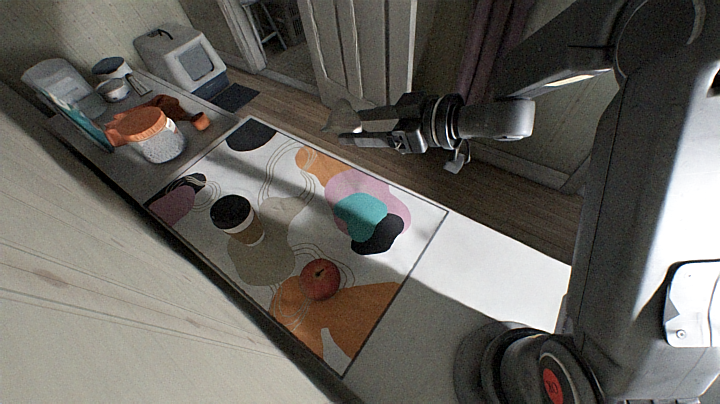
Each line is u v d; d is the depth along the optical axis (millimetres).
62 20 1811
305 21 1556
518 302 428
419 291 453
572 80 226
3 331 83
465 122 327
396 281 465
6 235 133
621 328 149
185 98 878
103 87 897
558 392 197
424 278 464
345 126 430
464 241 493
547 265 455
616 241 147
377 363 402
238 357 223
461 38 1185
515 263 462
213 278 561
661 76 119
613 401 170
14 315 92
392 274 472
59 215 217
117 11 2002
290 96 2152
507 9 944
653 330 142
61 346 95
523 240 1312
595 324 165
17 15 1660
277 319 450
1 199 166
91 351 103
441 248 490
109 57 2075
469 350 359
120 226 351
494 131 307
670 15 114
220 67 2176
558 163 1341
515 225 1359
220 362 186
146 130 642
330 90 1835
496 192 1476
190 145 747
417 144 360
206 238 551
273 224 553
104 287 160
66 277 139
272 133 709
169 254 432
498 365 301
